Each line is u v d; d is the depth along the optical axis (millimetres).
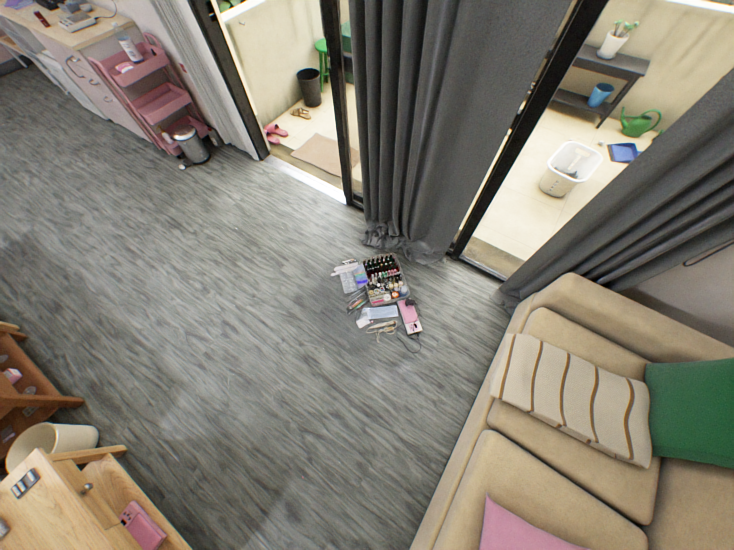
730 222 895
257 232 2147
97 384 1636
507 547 893
